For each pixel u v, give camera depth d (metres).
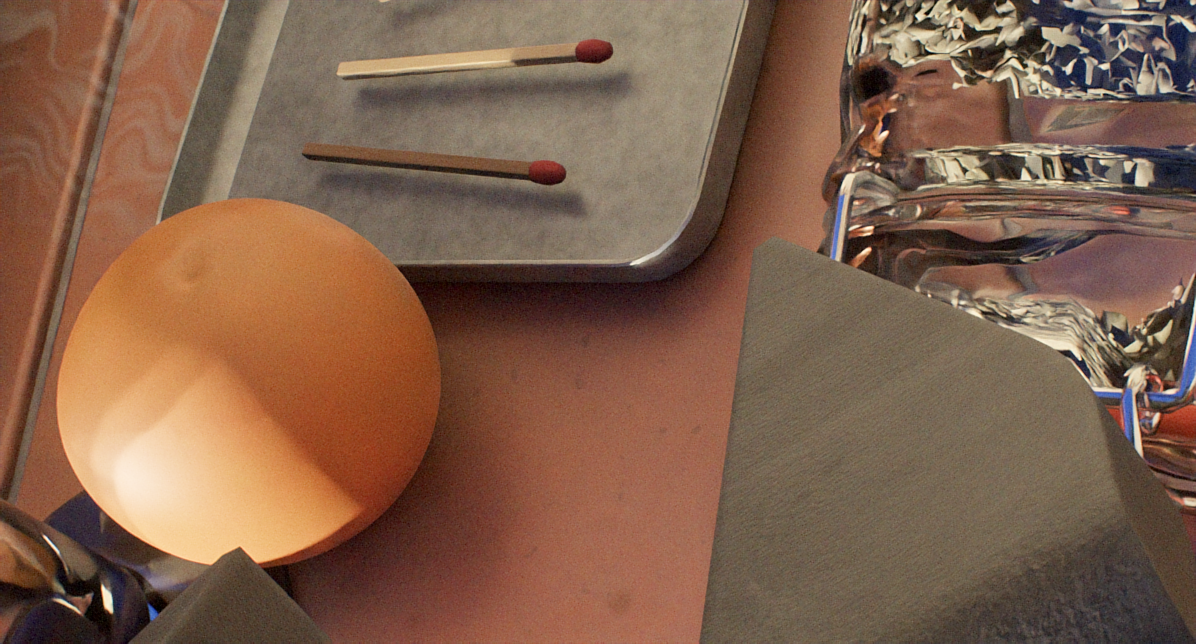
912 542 0.116
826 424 0.138
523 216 0.426
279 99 0.465
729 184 0.405
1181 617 0.104
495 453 0.412
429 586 0.409
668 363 0.402
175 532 0.393
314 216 0.398
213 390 0.381
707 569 0.385
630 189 0.417
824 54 0.409
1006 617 0.107
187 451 0.383
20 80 0.506
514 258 0.424
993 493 0.115
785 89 0.410
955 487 0.119
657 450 0.397
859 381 0.141
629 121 0.422
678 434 0.396
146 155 0.479
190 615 0.186
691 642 0.381
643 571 0.390
